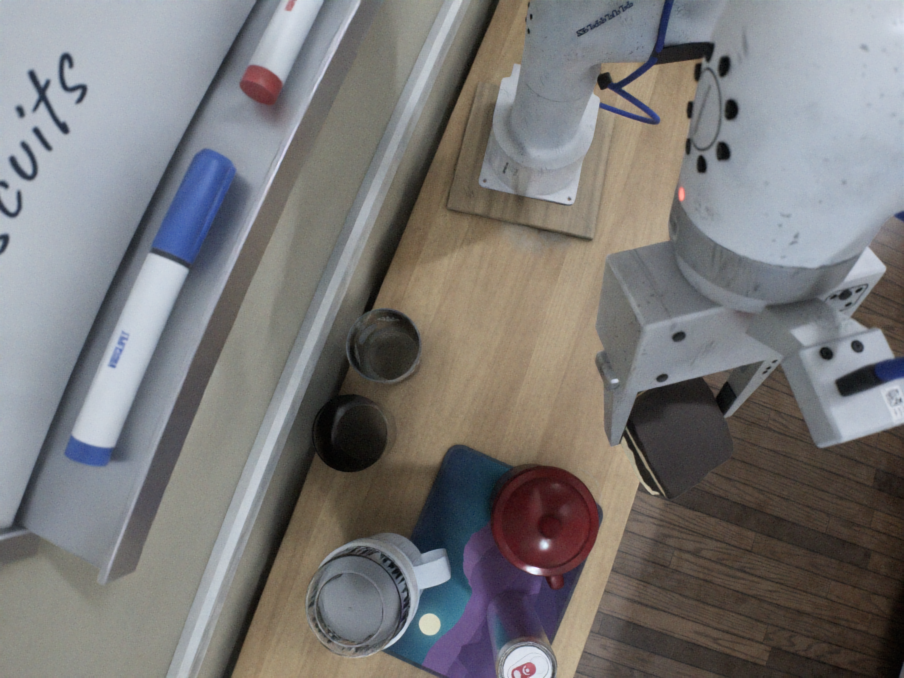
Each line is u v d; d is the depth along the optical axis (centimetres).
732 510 130.7
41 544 22.3
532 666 42.9
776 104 13.0
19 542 18.8
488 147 65.6
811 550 128.0
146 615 35.4
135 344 18.6
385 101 47.6
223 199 21.1
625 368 24.6
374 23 38.5
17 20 12.5
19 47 12.9
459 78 74.1
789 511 130.0
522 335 62.8
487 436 61.0
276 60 20.5
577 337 62.6
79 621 27.1
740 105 14.1
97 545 18.9
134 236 21.0
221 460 40.1
